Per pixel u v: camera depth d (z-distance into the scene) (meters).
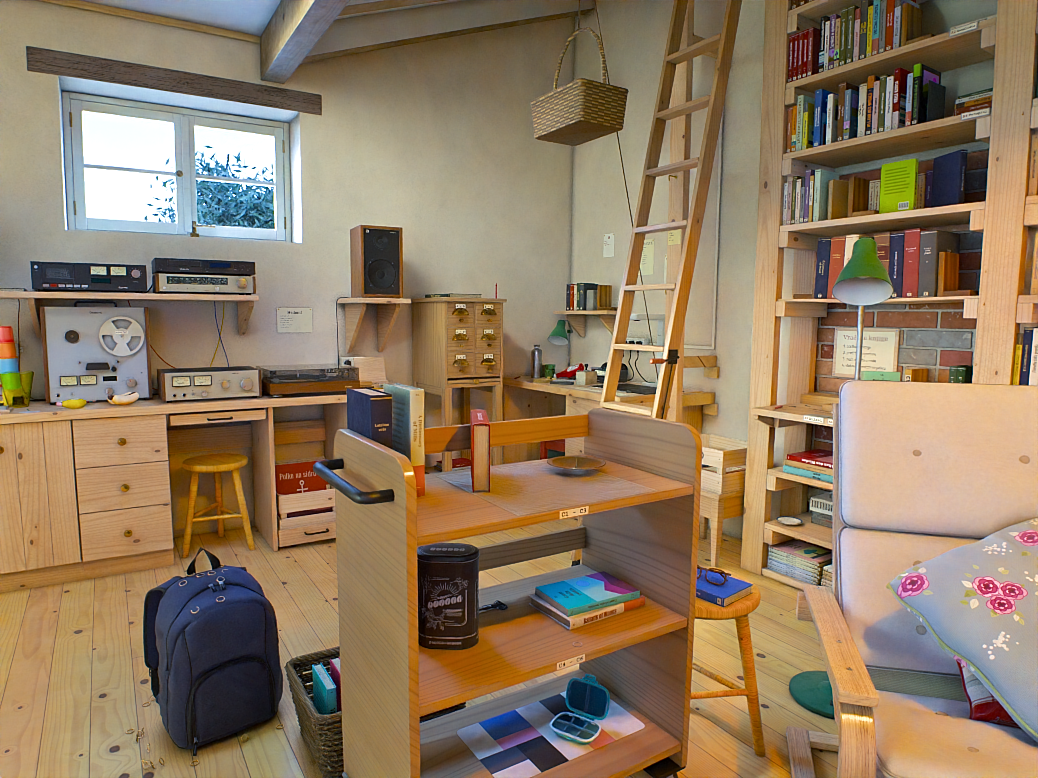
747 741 1.791
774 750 1.752
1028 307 2.039
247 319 3.299
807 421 2.587
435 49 3.893
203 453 3.438
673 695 1.539
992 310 2.125
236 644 1.770
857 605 1.451
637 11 3.890
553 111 2.663
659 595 1.563
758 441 2.946
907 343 2.679
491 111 4.132
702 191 2.691
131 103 3.295
